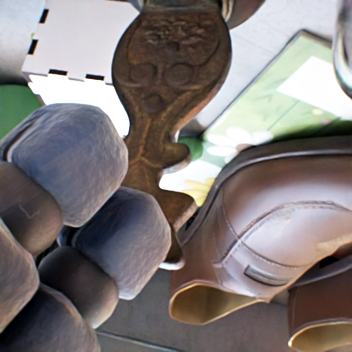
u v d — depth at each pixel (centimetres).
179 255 9.9
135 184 10.9
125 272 8.0
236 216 32.8
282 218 30.3
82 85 21.2
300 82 24.7
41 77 21.2
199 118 30.4
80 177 7.0
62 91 22.0
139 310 64.0
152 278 66.1
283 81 24.9
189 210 10.4
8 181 6.5
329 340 50.7
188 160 11.1
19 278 6.4
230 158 33.5
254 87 25.8
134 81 12.2
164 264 10.0
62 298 7.4
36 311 7.0
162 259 8.7
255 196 30.8
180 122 11.6
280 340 71.0
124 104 12.0
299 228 30.5
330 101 25.6
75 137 6.9
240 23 14.4
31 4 23.9
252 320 70.2
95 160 7.1
